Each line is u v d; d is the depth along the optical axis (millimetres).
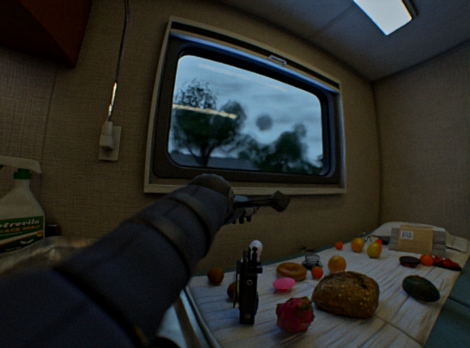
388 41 899
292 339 278
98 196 549
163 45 627
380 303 345
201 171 709
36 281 53
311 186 971
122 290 71
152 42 646
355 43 992
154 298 85
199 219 166
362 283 345
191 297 239
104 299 62
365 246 813
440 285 386
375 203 1301
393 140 1259
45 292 51
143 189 621
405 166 1161
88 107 540
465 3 691
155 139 641
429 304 324
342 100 1091
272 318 355
